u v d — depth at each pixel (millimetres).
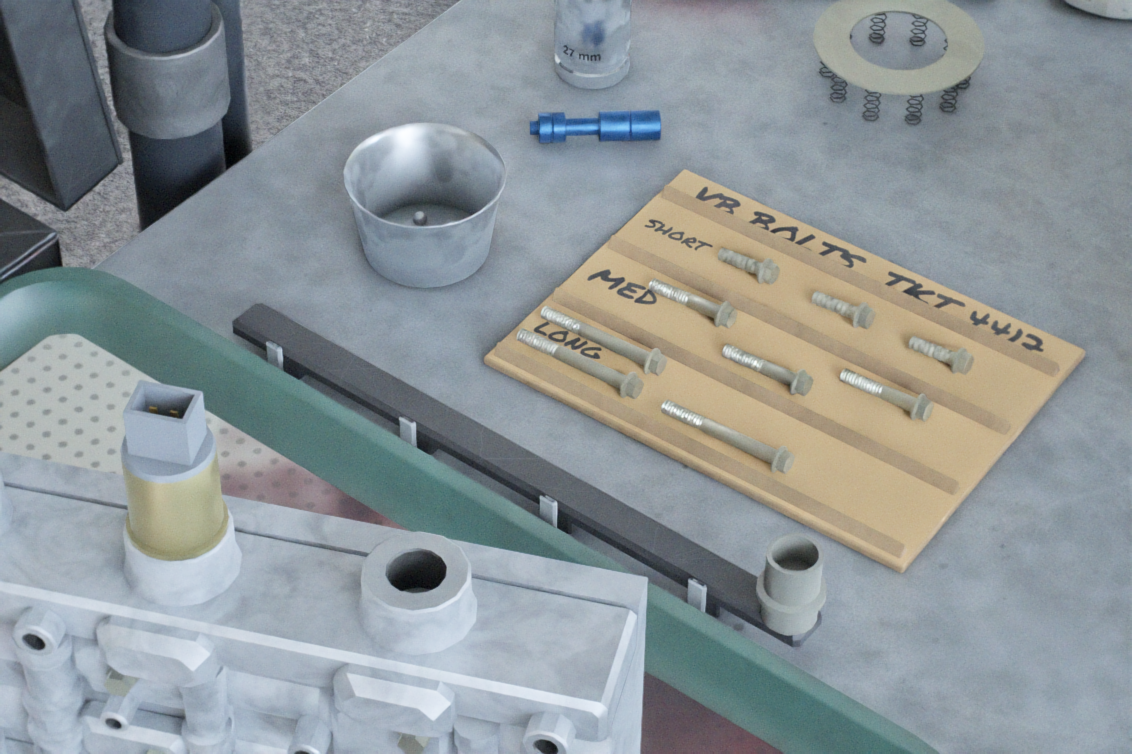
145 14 1207
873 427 1141
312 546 819
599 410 1146
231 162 1318
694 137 1279
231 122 1300
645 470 1128
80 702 834
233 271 1211
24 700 831
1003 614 1075
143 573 797
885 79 1274
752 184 1255
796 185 1255
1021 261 1220
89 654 819
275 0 2873
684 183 1249
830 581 1086
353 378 1135
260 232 1229
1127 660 1060
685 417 1138
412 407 1124
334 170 1259
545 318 1183
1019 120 1290
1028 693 1048
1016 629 1070
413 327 1187
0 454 842
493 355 1169
